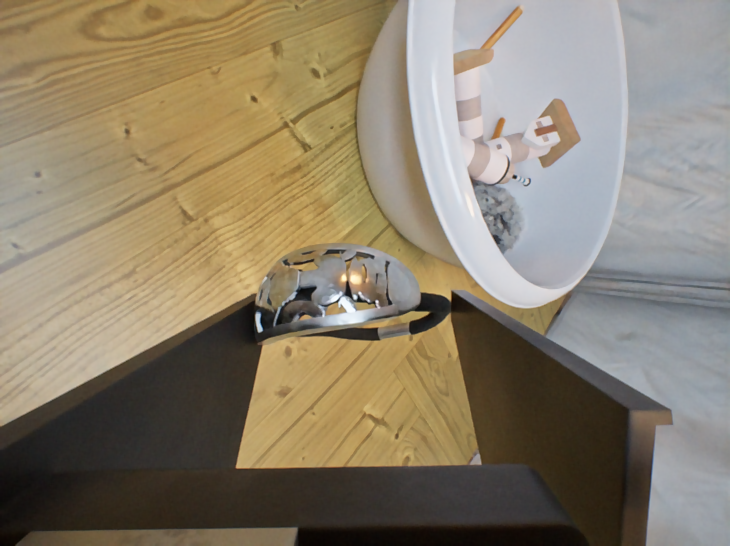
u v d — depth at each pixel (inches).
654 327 21.58
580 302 26.32
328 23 11.88
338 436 13.56
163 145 9.08
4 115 7.23
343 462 13.82
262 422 11.47
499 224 13.53
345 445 13.82
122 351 8.86
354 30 12.57
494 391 2.76
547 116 14.08
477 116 14.39
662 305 22.91
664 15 15.50
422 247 13.28
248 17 10.19
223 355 2.90
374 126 10.96
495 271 9.84
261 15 10.42
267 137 10.83
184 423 2.27
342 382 13.48
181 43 9.16
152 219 9.05
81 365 8.35
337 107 12.36
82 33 7.90
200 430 2.49
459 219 8.76
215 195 9.99
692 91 16.42
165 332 9.44
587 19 14.44
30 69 7.42
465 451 19.43
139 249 8.92
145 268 9.03
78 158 8.02
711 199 18.74
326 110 12.09
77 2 7.81
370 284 2.98
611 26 14.26
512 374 2.41
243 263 10.66
